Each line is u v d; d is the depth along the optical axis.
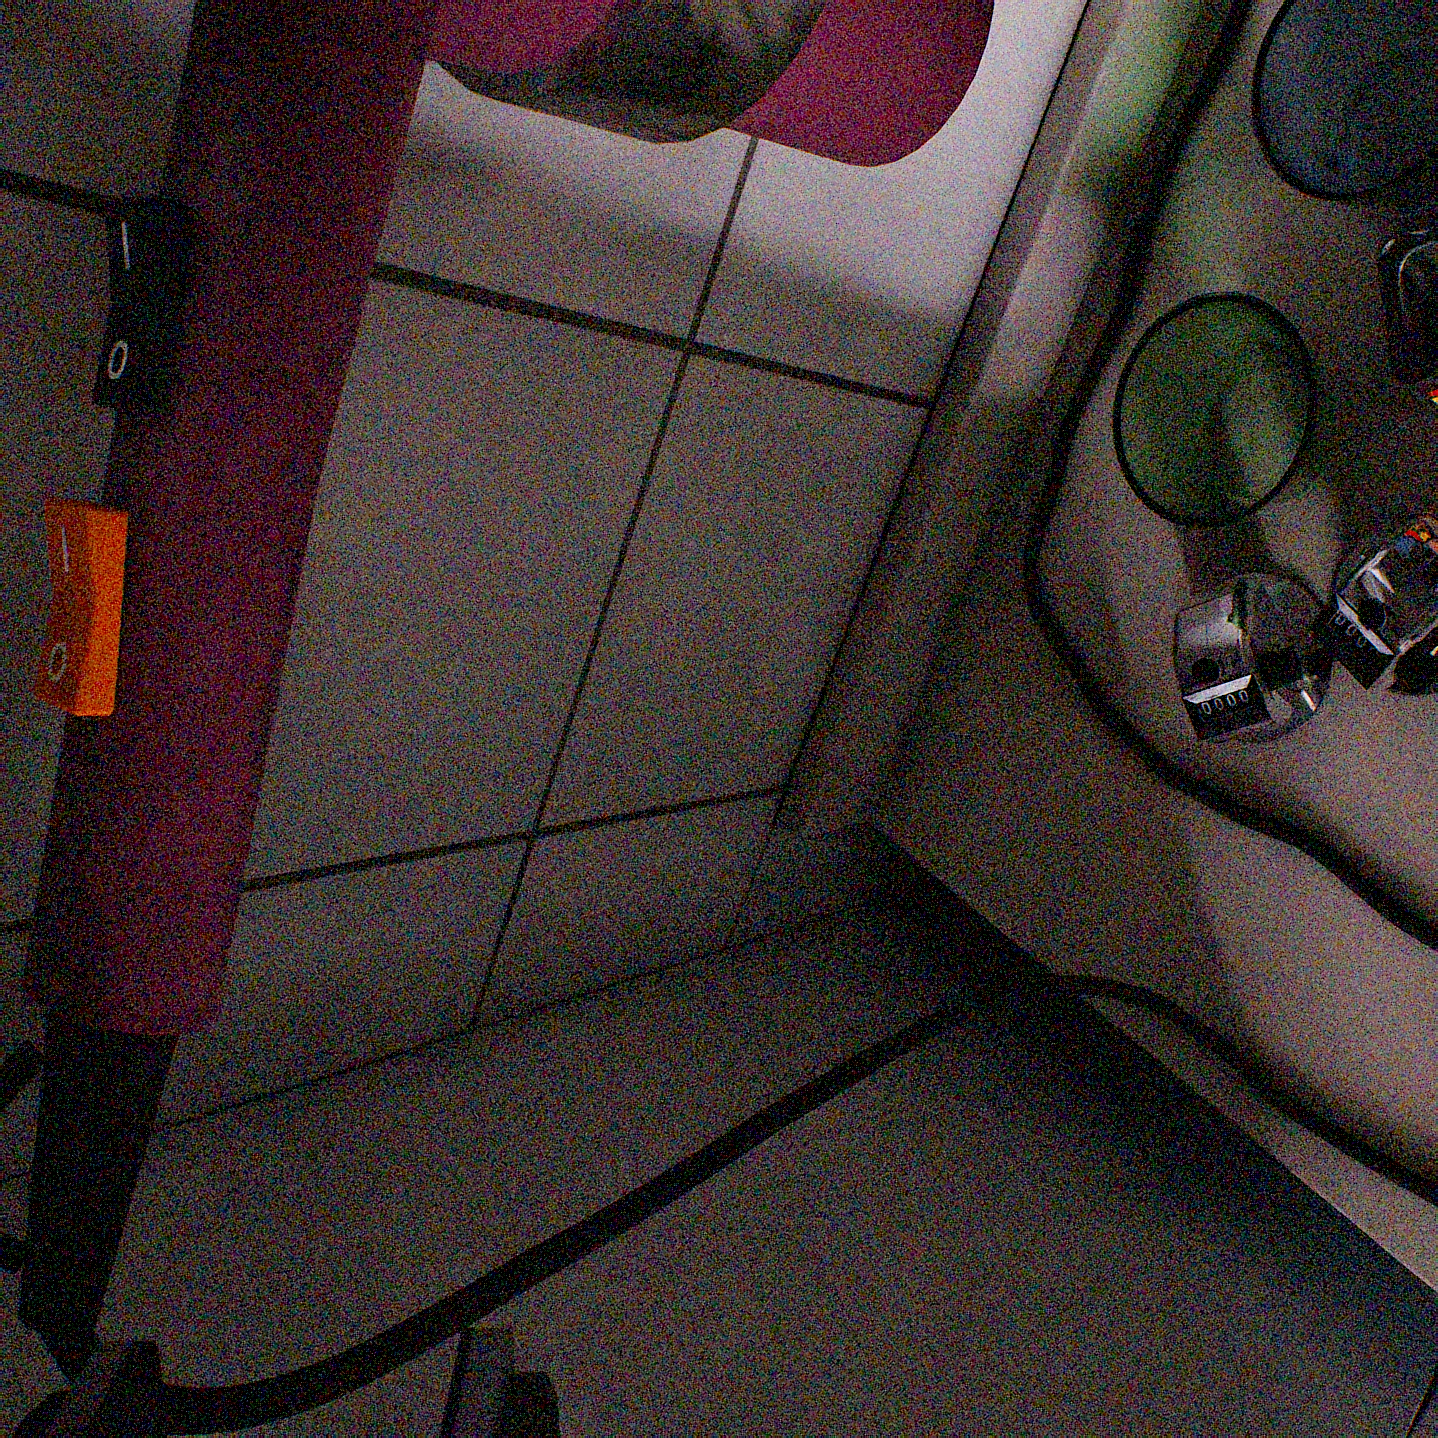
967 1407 0.427
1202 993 0.518
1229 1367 0.497
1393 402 0.466
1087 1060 0.648
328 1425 0.335
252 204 0.178
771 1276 0.440
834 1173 0.498
